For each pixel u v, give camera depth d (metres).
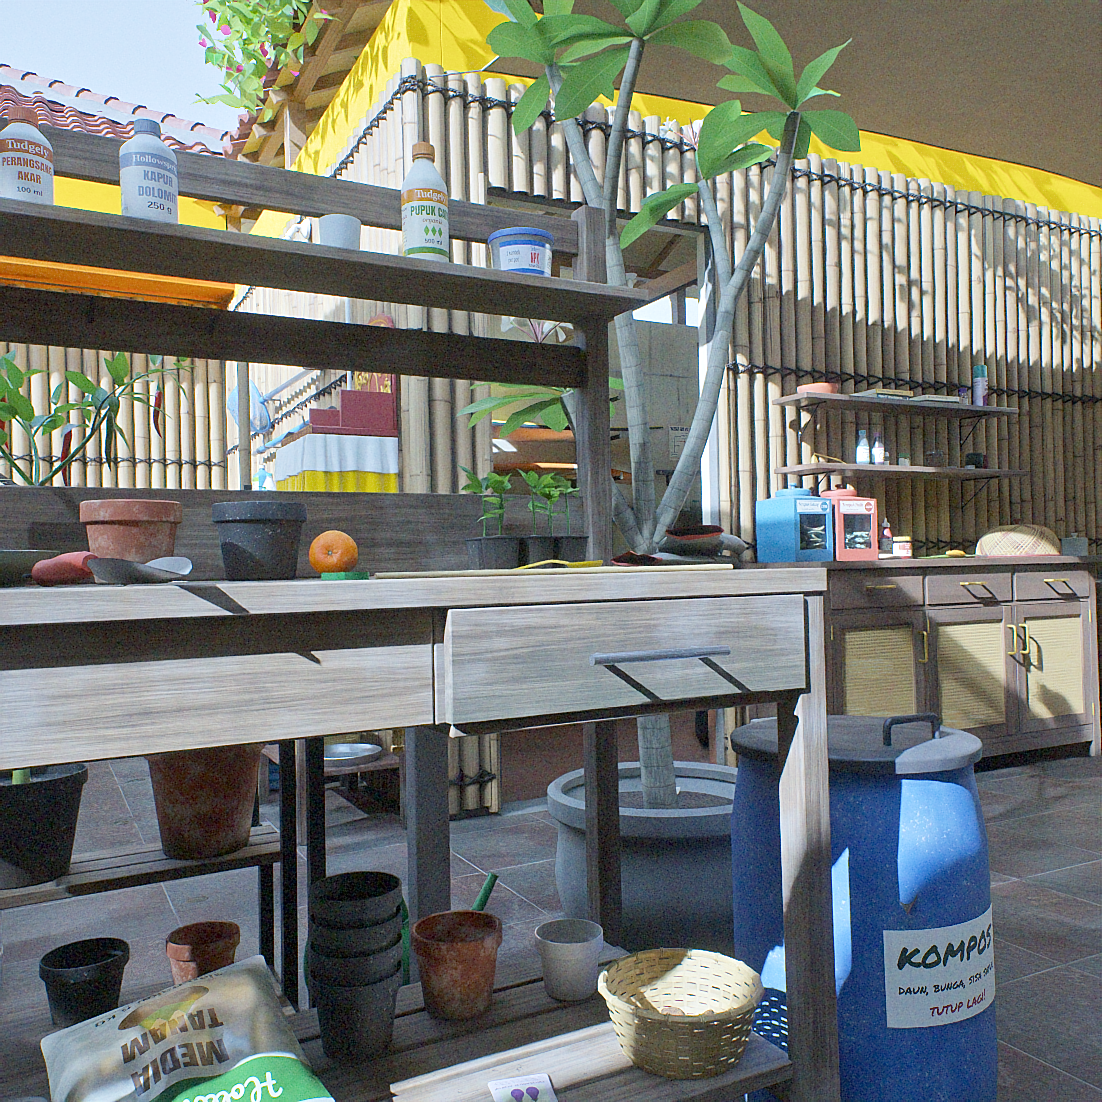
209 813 1.643
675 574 1.105
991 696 3.910
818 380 4.107
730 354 3.881
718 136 1.923
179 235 1.221
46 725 0.821
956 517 4.481
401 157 3.338
